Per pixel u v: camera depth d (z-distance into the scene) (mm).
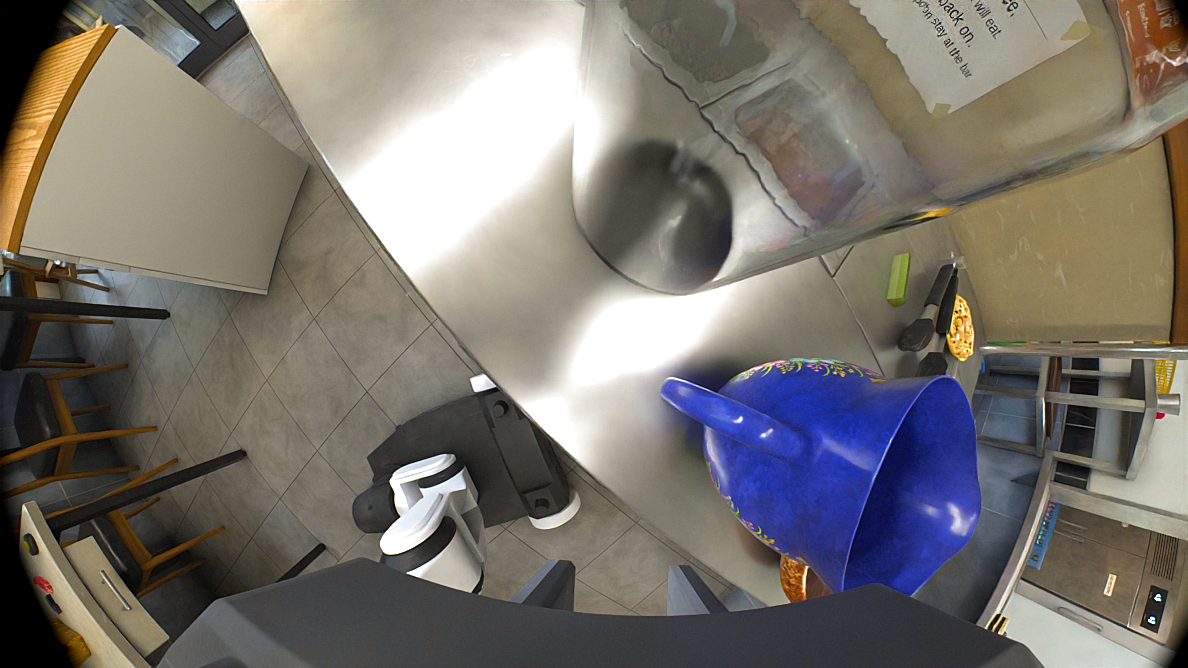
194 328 619
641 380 165
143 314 445
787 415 93
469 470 770
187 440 576
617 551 1029
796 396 96
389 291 874
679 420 170
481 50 147
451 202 144
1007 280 242
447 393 915
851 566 80
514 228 152
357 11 121
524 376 151
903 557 73
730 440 113
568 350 157
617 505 1037
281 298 756
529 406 151
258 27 96
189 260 407
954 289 232
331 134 123
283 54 107
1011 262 226
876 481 110
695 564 1107
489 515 775
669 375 169
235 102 637
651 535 1064
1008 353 252
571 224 159
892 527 86
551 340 155
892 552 77
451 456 676
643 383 165
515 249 152
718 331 177
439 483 592
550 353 154
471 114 146
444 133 142
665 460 167
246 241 599
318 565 724
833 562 56
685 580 62
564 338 156
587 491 1013
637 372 165
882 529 89
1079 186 113
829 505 63
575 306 158
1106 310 127
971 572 482
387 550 293
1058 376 530
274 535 679
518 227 152
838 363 103
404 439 727
